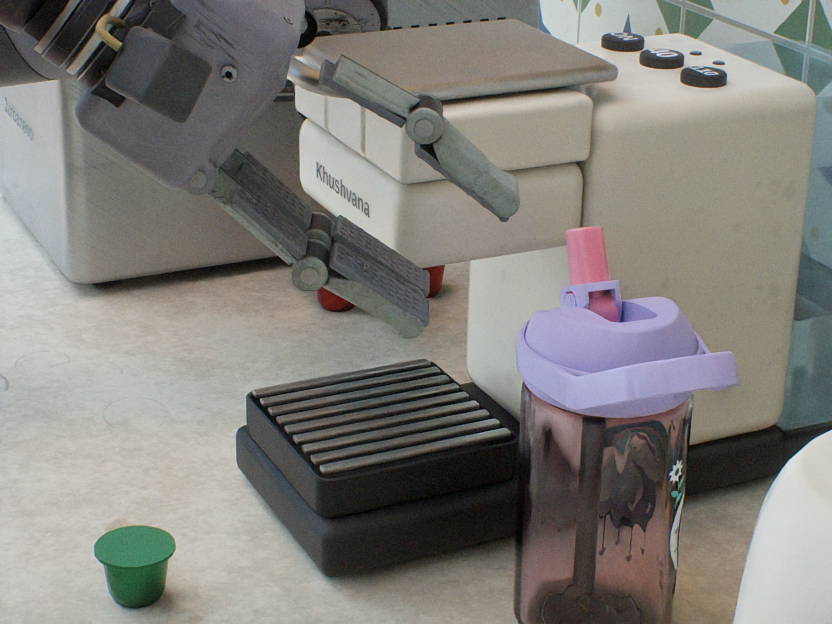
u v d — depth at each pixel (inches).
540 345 27.66
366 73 26.34
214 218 44.30
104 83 25.27
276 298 43.91
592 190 30.70
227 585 31.30
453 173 26.81
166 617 30.28
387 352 40.96
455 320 42.83
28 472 35.09
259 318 42.69
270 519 33.55
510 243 30.17
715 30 48.44
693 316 32.61
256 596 30.98
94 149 42.18
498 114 29.10
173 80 22.82
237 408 38.02
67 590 31.02
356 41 31.52
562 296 29.02
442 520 31.75
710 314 32.78
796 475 19.91
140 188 43.09
